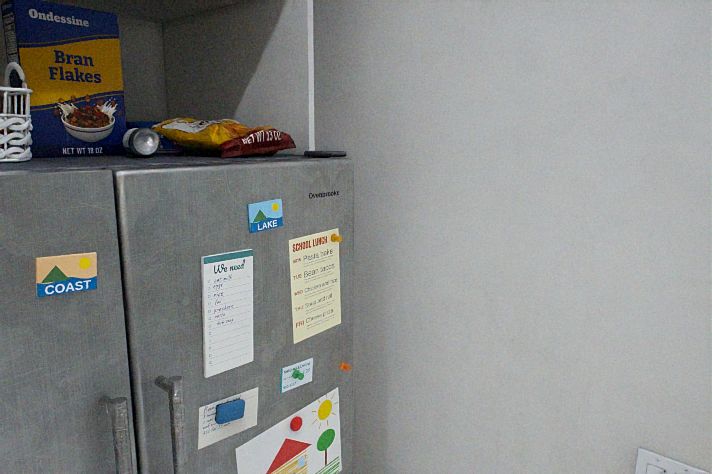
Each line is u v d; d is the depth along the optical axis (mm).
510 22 1050
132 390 790
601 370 1026
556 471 1120
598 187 982
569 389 1075
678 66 871
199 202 827
